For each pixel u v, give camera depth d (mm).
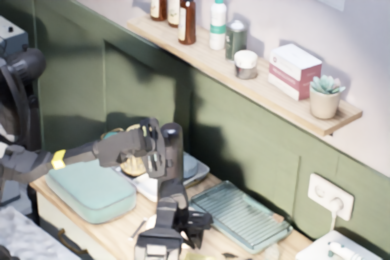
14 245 2427
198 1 2525
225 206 2515
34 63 2802
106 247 2419
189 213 2186
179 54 2423
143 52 2824
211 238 2446
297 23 2238
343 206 2319
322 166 2343
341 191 2309
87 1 3002
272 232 2471
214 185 2665
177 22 2521
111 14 2912
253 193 2646
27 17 3375
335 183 2341
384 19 2005
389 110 2095
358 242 2351
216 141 2701
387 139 2134
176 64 2705
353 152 2245
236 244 2426
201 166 2712
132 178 2679
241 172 2656
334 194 2330
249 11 2367
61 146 3556
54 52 3320
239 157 2637
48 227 2738
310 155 2366
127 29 2868
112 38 2941
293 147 2410
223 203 2526
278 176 2508
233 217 2526
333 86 2090
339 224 2387
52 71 3387
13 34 3256
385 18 2002
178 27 2433
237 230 2475
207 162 2779
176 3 2489
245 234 2460
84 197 2474
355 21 2079
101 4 2939
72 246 2645
